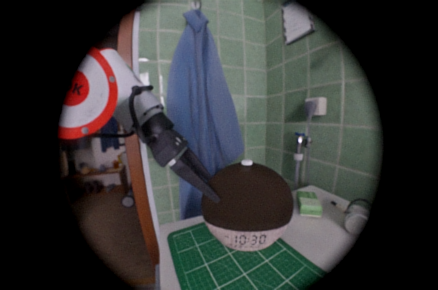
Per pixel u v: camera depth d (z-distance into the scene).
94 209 1.738
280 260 0.238
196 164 0.302
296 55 0.610
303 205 0.357
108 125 1.986
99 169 1.932
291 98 0.679
